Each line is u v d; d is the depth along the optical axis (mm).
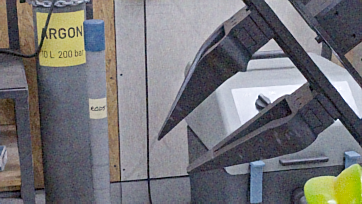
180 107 463
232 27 444
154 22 2458
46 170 2212
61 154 2171
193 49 2508
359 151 1969
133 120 2538
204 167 476
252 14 442
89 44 1925
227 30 449
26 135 1905
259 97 1934
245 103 1942
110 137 2541
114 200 2611
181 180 2637
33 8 2089
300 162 1921
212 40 480
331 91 454
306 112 457
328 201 548
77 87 2129
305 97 465
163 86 2525
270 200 1964
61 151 2168
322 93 454
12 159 2078
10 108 2450
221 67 446
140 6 2435
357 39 451
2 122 2458
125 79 2494
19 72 2016
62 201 2213
